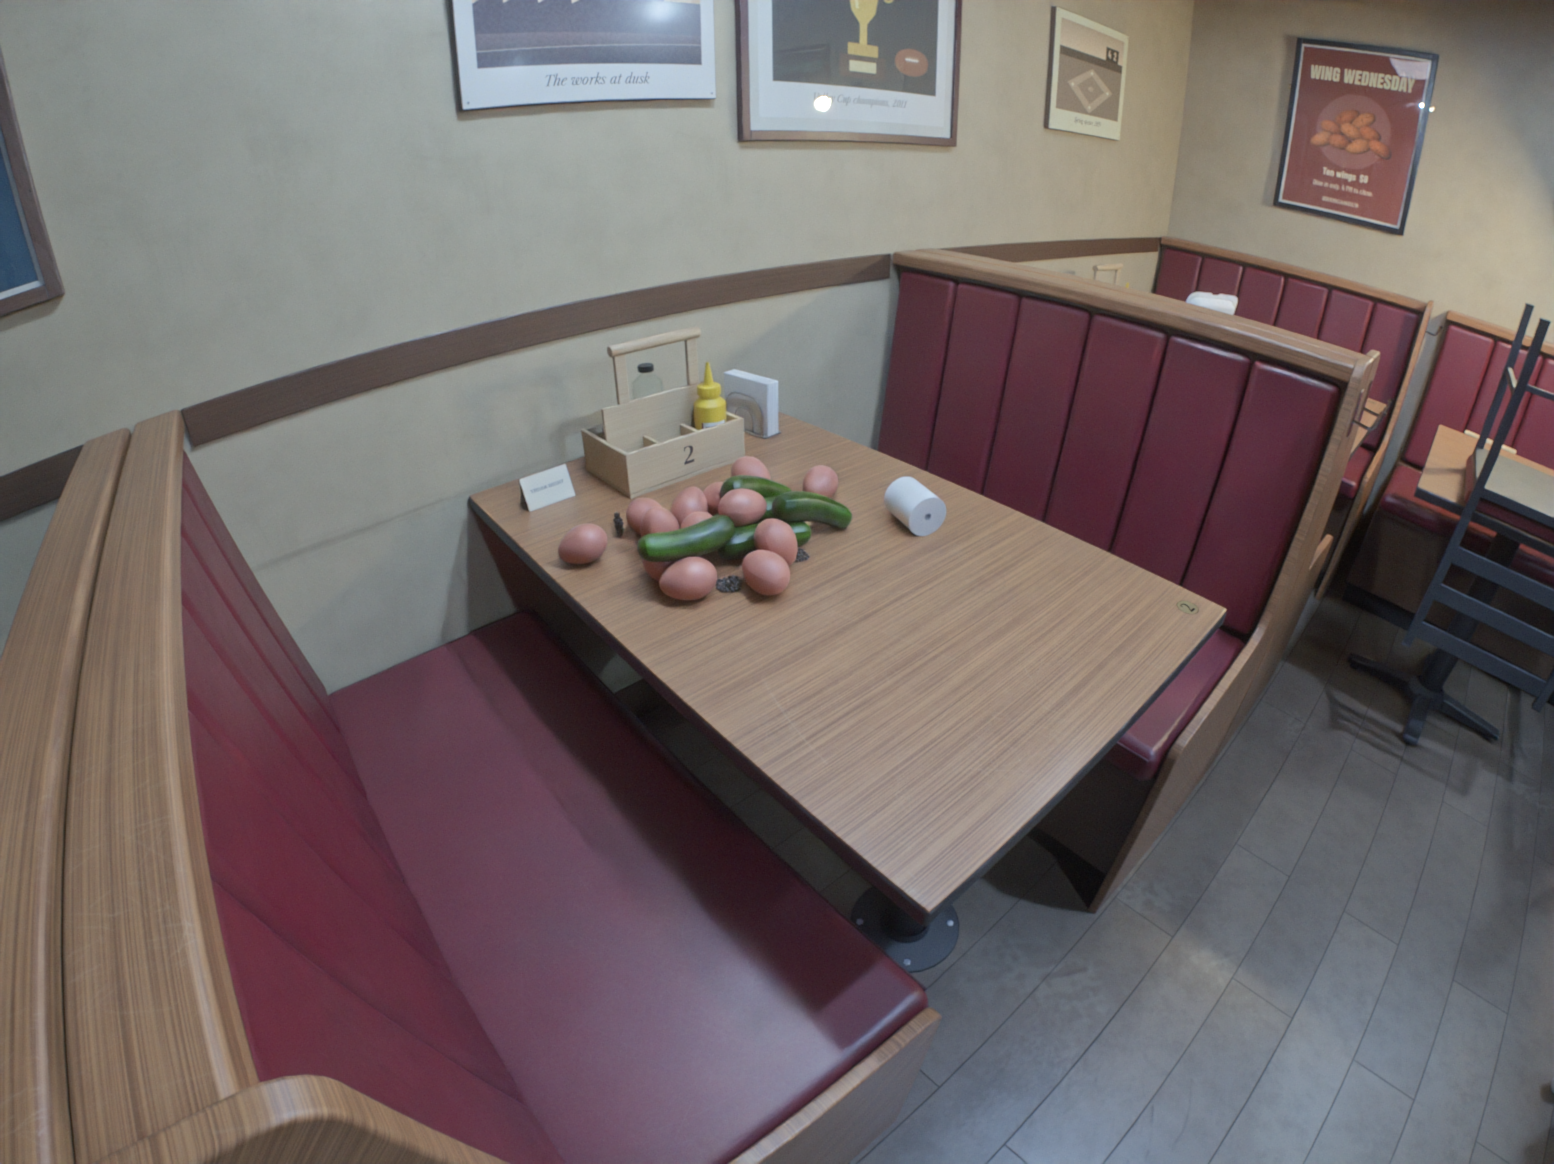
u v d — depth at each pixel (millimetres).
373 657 1301
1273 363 1152
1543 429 1744
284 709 764
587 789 1067
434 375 1159
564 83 1040
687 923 878
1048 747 763
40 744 322
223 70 723
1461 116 1621
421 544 1278
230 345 910
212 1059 198
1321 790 1556
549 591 1520
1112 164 2204
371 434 1128
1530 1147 760
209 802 382
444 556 1321
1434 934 1171
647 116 1180
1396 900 1261
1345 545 2251
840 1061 724
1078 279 1477
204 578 680
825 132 1416
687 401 1353
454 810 1022
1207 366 1243
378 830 915
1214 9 2080
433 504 1262
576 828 1004
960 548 1116
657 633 945
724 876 940
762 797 1645
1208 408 1266
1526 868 1253
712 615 977
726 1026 760
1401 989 1086
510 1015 758
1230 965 1206
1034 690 842
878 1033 752
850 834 677
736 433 1360
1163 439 1358
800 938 860
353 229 959
